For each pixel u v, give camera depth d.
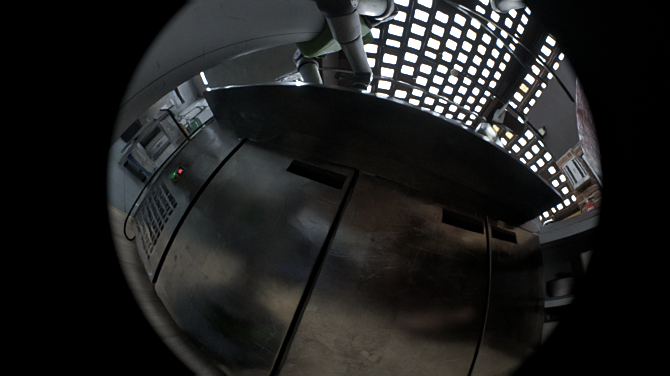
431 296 0.219
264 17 0.126
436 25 1.104
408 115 0.301
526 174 0.250
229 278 0.196
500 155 0.263
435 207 0.342
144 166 0.562
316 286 0.224
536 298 0.153
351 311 0.202
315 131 0.437
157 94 0.059
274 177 0.350
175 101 1.766
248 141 0.425
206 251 0.213
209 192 0.298
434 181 0.393
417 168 0.415
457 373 0.096
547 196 0.241
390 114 0.315
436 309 0.202
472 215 0.335
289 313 0.185
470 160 0.321
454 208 0.344
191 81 2.196
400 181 0.380
